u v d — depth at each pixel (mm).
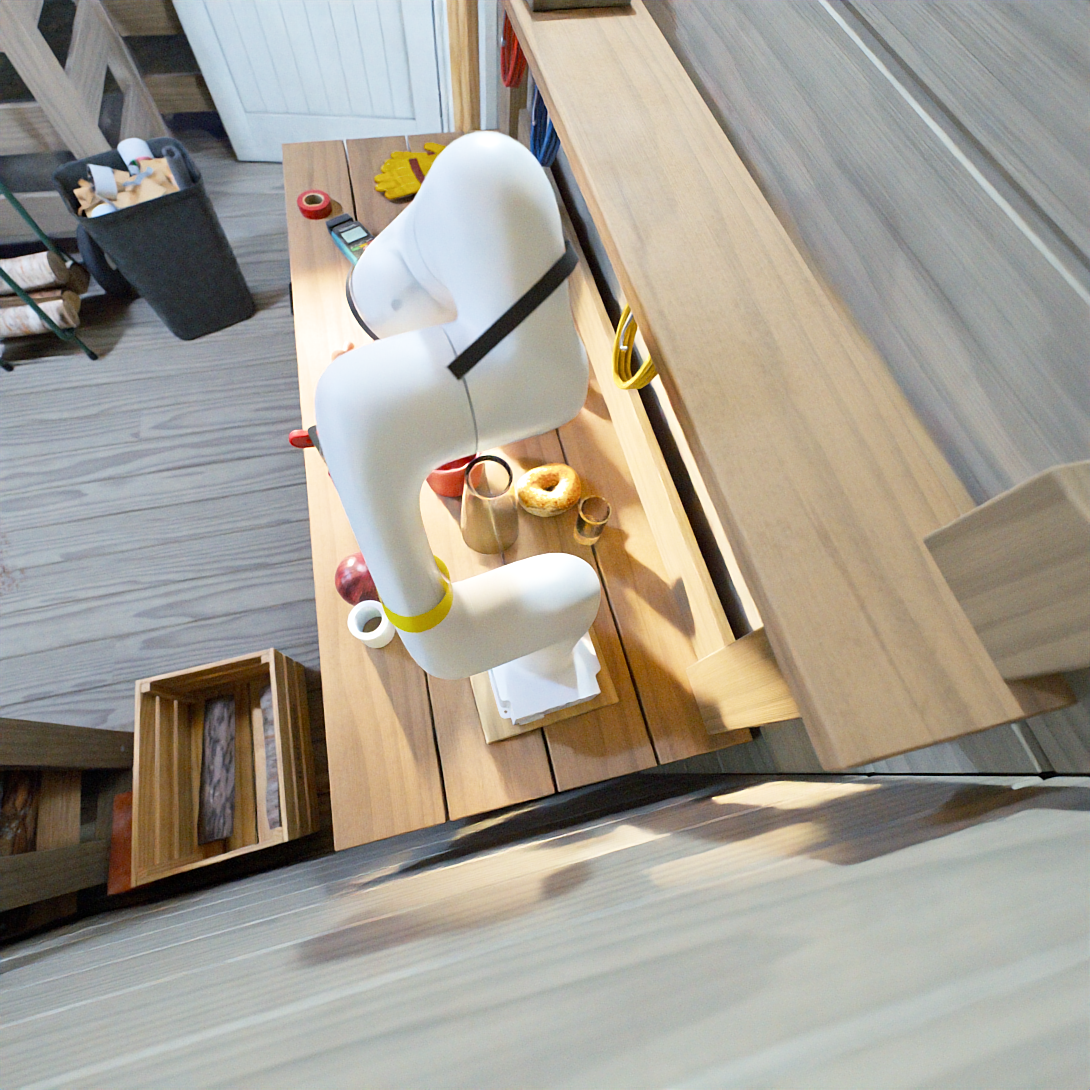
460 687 667
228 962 405
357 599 647
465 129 2349
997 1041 121
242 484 1722
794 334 373
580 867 414
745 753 722
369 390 277
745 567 307
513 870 471
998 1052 118
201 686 1379
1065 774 335
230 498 1698
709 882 299
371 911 451
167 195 1538
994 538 269
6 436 1738
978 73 298
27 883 981
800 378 357
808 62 410
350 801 607
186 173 1544
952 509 321
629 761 644
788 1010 154
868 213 383
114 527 1633
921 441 376
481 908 364
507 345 289
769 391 350
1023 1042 119
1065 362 284
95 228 1510
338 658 672
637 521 781
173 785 1265
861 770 501
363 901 508
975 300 322
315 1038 219
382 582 349
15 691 1423
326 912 500
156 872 1108
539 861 482
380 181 1041
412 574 342
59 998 423
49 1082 249
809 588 293
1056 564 244
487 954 268
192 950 482
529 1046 170
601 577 752
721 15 496
